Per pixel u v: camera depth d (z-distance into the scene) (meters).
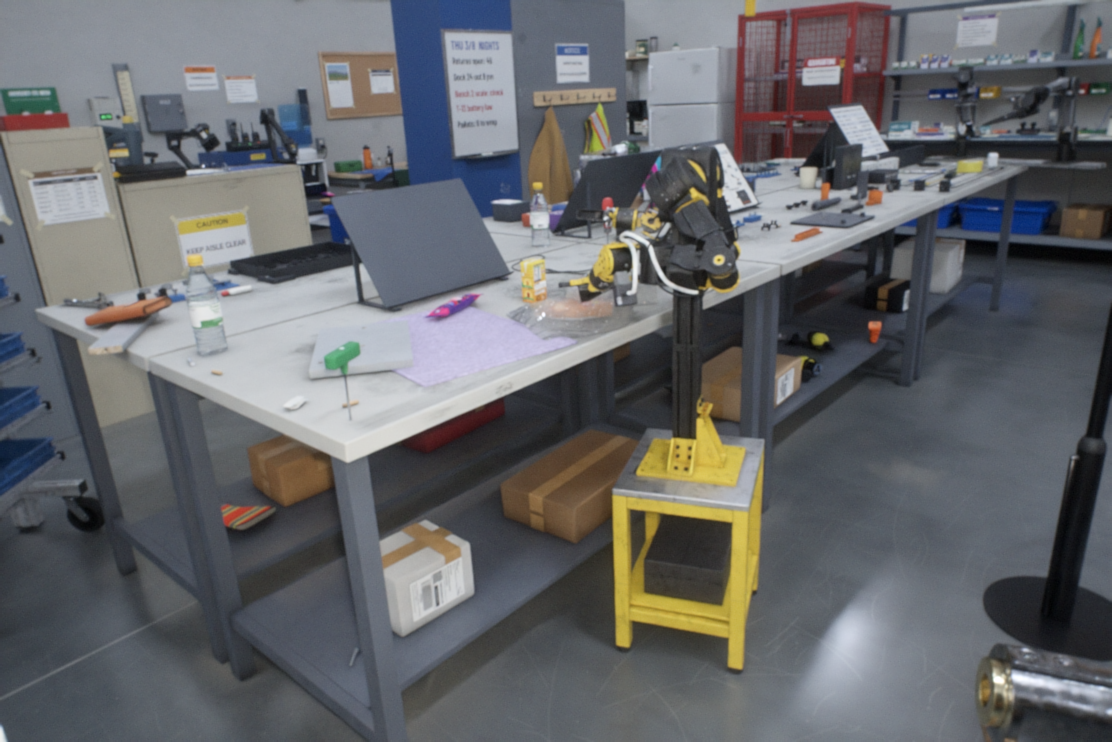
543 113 5.398
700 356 1.870
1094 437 1.868
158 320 2.020
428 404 1.376
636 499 1.844
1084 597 2.117
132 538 2.287
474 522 2.268
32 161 3.220
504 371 1.521
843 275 4.867
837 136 4.307
